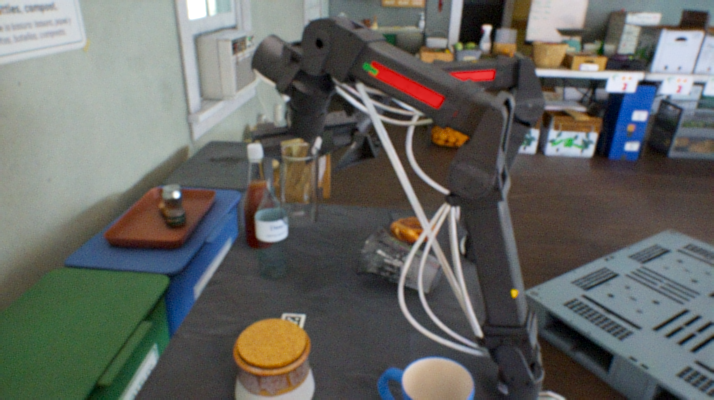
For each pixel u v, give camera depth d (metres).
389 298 0.936
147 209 1.504
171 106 1.999
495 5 7.800
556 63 3.924
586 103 6.094
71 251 1.424
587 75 3.864
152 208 1.512
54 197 1.337
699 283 2.166
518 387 0.675
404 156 4.109
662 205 3.294
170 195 1.349
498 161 0.585
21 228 1.224
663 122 4.332
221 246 1.535
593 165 3.998
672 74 3.808
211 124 2.395
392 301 0.928
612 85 3.877
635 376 1.704
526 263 2.575
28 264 1.256
